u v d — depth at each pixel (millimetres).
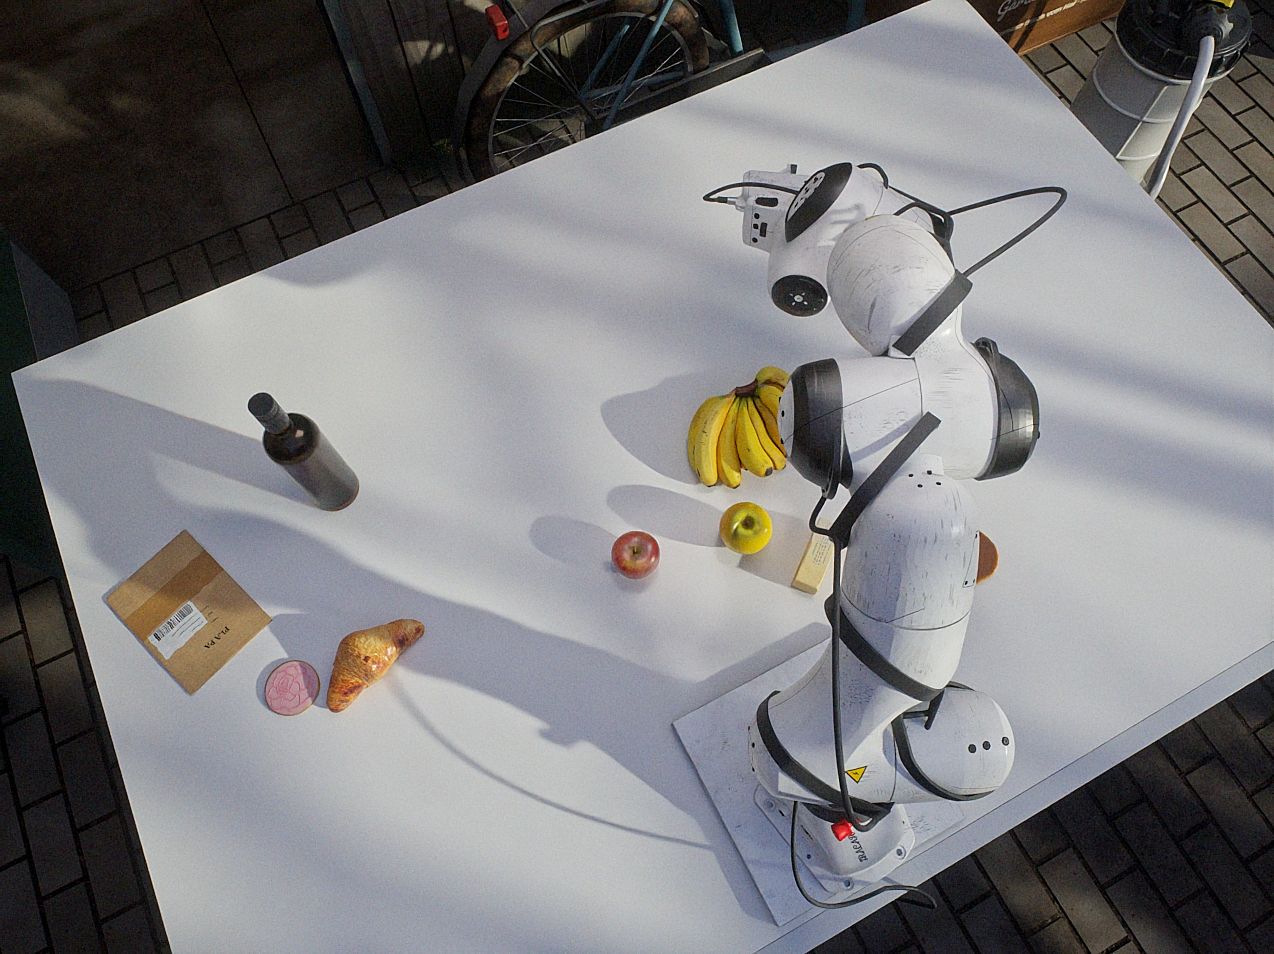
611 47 2076
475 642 1249
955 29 1694
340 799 1170
